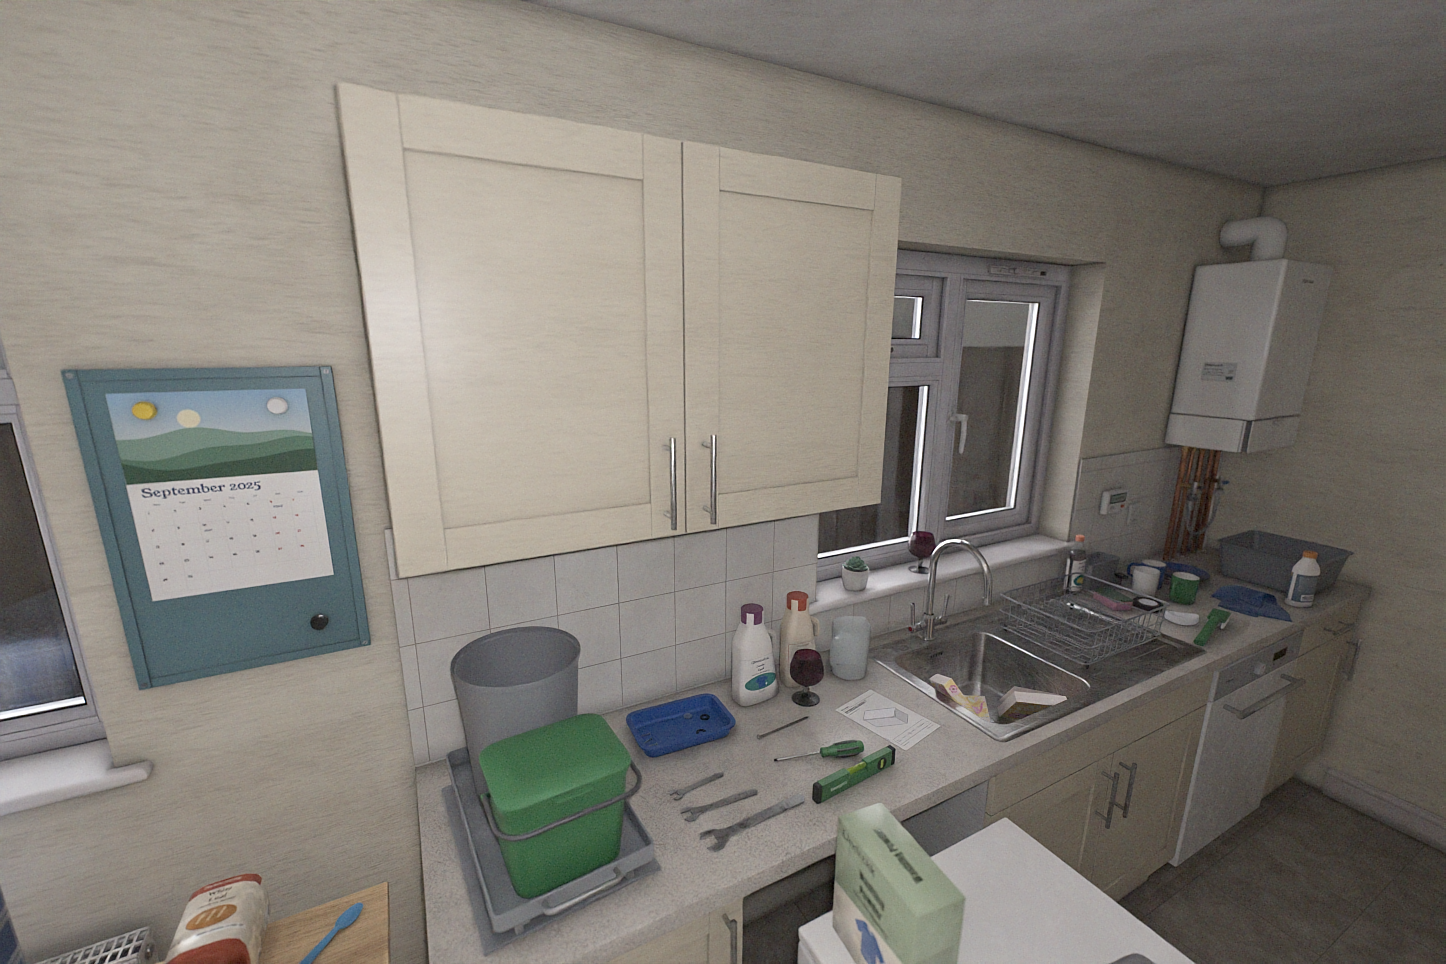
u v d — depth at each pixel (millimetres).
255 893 1092
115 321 986
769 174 1125
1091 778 1661
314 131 1054
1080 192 2002
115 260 972
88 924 1139
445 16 1107
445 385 950
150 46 941
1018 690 1710
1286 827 2384
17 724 1131
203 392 1047
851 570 1906
